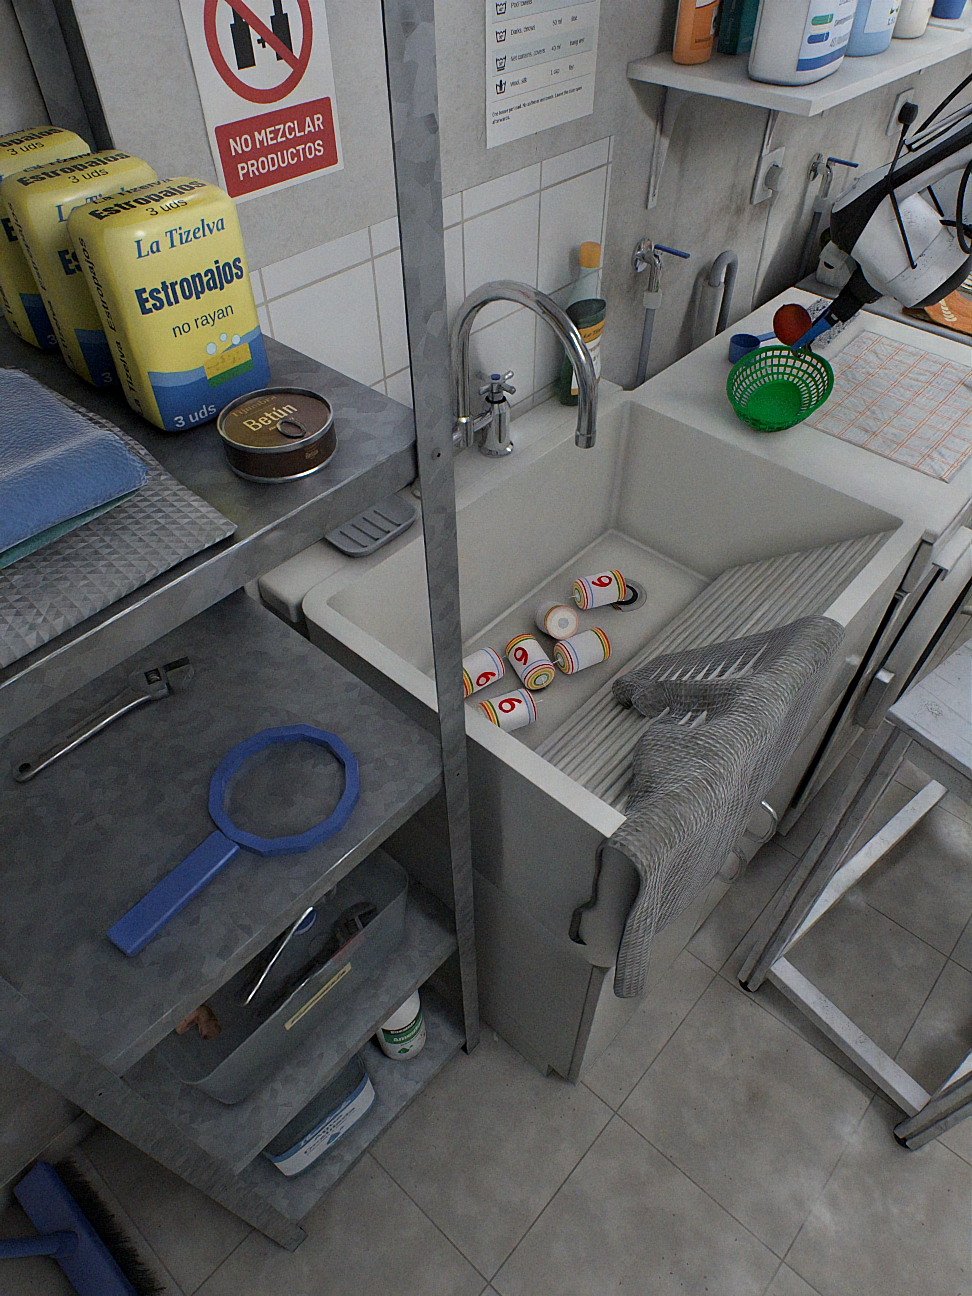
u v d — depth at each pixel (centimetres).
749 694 91.2
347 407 57.1
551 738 114.9
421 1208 132.9
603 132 112.1
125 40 64.0
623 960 87.4
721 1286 125.7
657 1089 145.1
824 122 158.4
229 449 50.6
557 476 129.4
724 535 136.2
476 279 108.0
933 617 139.9
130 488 46.1
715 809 83.3
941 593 139.5
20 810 79.3
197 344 51.7
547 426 128.1
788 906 131.9
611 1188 134.8
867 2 106.9
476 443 125.1
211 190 48.4
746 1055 148.9
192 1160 83.2
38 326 60.6
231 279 51.1
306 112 78.6
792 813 171.4
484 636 135.2
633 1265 127.6
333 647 99.8
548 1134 140.3
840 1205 132.9
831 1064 147.7
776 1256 128.3
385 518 111.5
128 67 65.2
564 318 92.2
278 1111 97.6
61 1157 136.6
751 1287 125.6
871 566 106.2
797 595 112.4
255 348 55.1
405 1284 126.0
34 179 50.0
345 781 81.7
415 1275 126.8
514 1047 149.6
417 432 53.5
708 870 99.4
